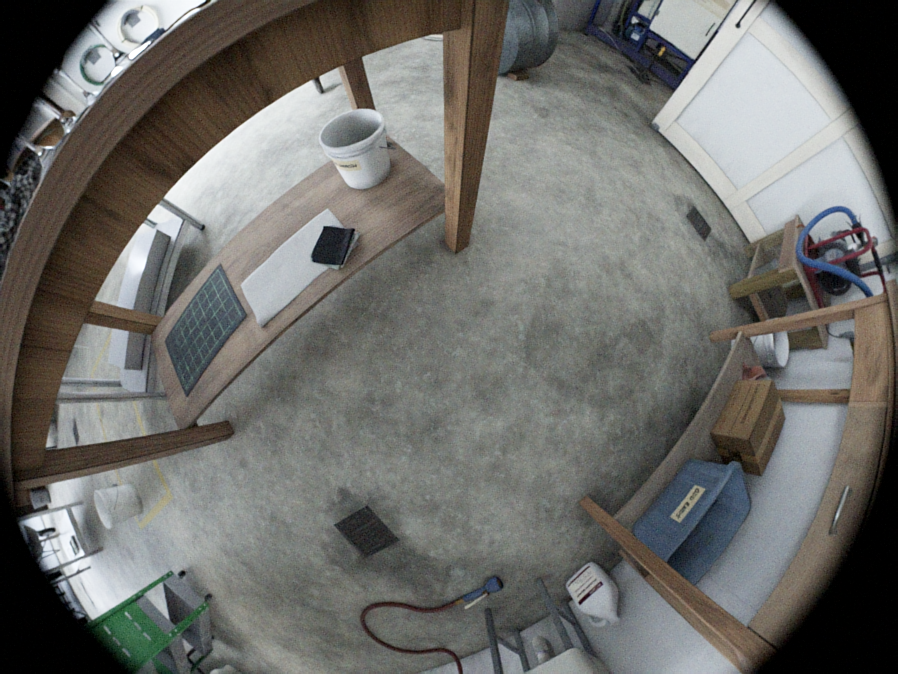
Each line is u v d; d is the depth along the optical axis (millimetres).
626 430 793
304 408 830
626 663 263
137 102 55
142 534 660
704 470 478
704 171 981
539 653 409
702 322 860
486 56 240
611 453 780
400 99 1109
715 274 903
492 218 947
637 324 864
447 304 888
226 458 789
